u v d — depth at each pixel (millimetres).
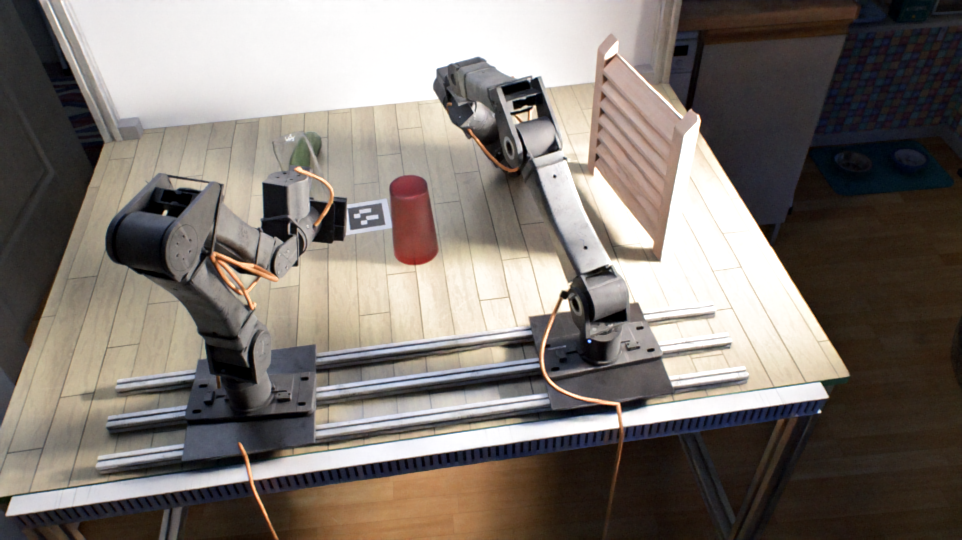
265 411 1135
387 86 1766
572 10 1701
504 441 1130
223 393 1161
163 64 1652
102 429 1165
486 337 1245
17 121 2504
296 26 1635
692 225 1457
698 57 2113
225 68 1678
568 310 1310
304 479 1124
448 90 1418
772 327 1268
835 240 2675
